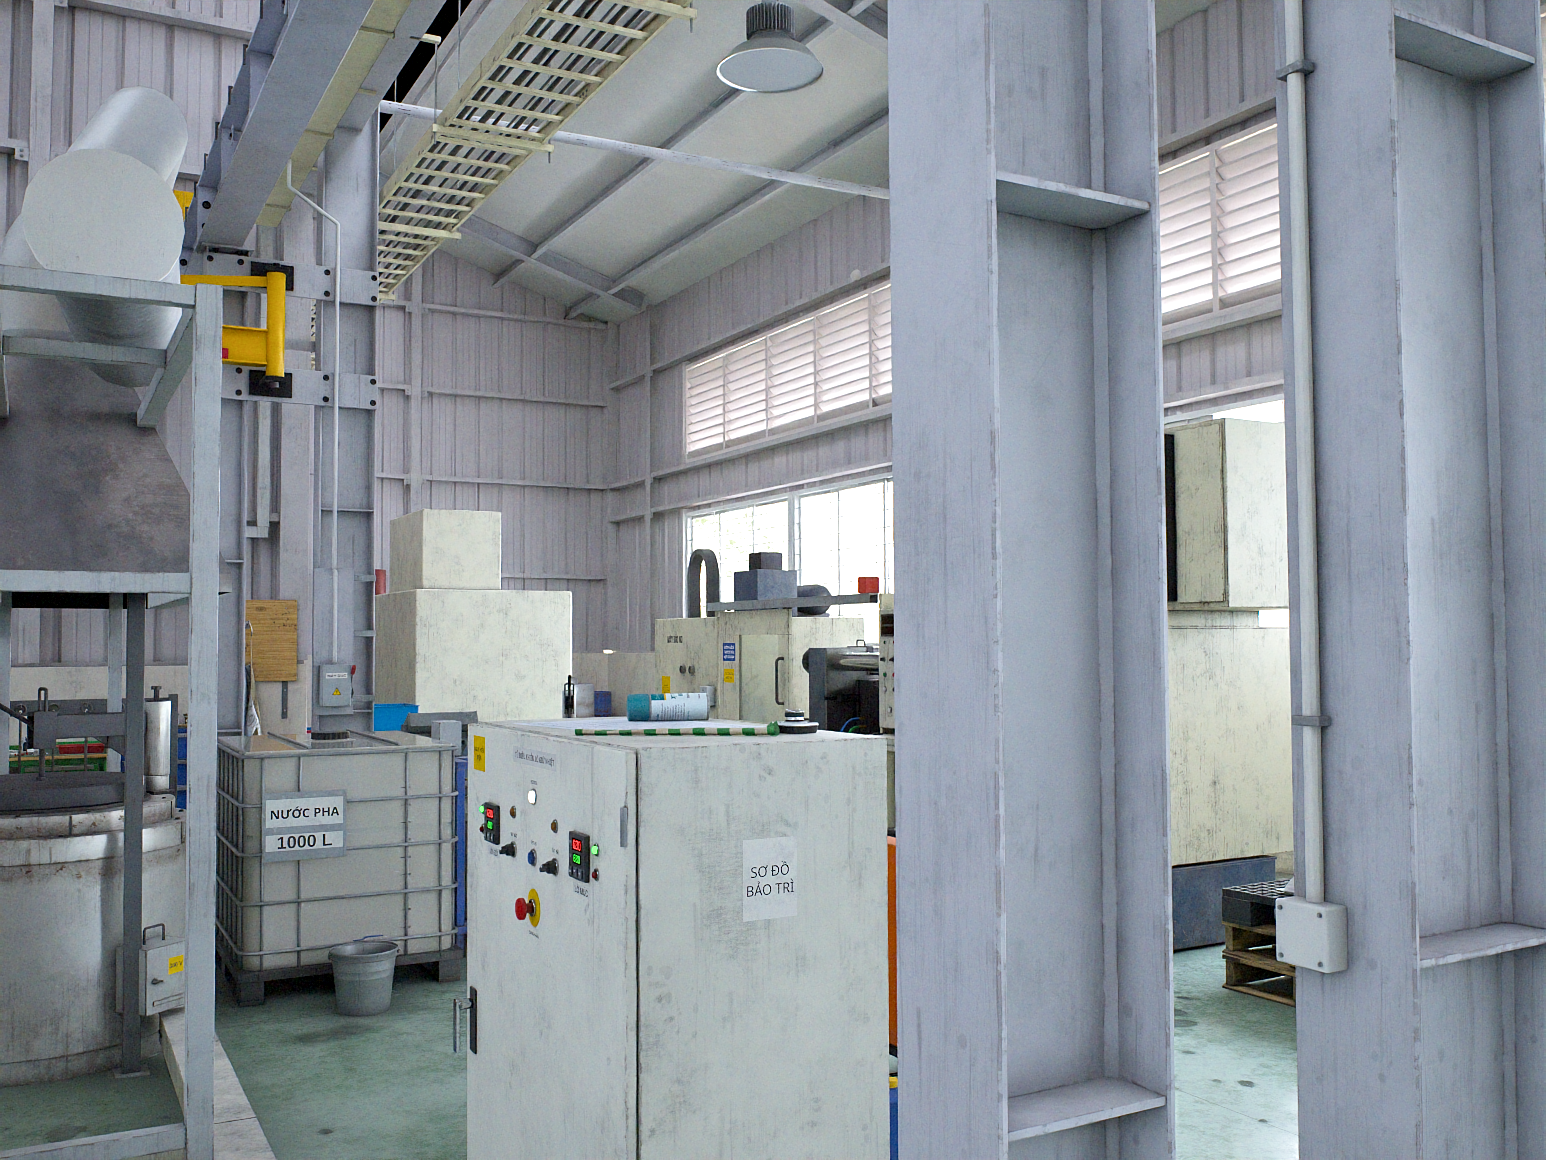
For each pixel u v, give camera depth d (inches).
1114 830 65.21
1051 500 64.69
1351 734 74.32
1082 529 65.57
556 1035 91.89
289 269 330.85
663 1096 82.32
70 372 200.63
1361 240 74.23
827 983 88.24
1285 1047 203.82
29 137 368.53
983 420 58.96
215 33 398.98
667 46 487.08
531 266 730.81
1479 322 81.64
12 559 167.37
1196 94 395.30
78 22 381.16
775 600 357.68
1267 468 255.02
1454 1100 77.58
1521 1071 79.43
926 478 62.64
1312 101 77.22
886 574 529.85
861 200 555.40
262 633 391.91
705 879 84.29
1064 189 61.26
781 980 86.60
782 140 530.79
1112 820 65.26
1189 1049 203.34
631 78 515.04
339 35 218.30
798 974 87.22
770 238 619.62
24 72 374.04
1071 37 66.55
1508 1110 79.75
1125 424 65.07
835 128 511.72
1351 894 74.13
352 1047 206.66
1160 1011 62.40
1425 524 78.32
